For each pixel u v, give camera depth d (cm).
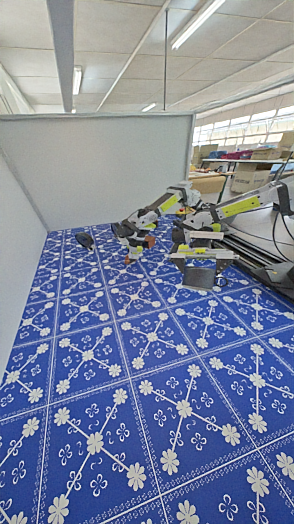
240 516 24.3
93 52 273.6
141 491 26.6
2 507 26.1
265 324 49.9
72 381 40.1
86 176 103.4
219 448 29.9
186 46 275.8
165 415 34.0
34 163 92.0
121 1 185.9
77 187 106.4
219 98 588.8
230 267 74.1
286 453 29.0
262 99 641.1
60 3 22.9
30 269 75.4
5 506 26.2
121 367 42.1
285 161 296.8
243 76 412.8
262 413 33.5
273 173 534.9
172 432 31.9
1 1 176.4
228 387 37.4
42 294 66.4
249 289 62.3
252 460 28.6
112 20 211.6
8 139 82.7
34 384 40.1
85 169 100.6
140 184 115.9
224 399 35.7
